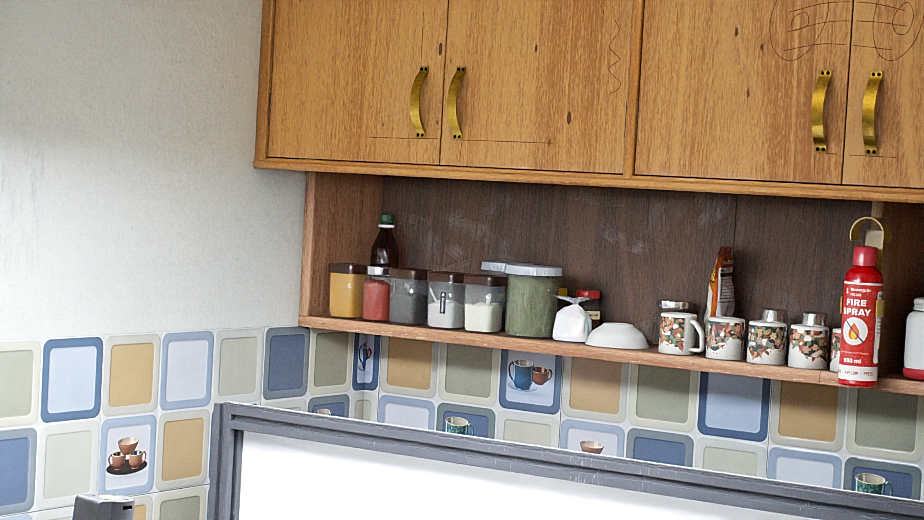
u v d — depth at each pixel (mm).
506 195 3819
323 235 3823
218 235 3585
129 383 3396
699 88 3132
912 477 3344
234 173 3613
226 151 3588
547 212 3765
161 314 3464
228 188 3601
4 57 3095
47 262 3210
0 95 3093
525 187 3794
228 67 3576
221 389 3616
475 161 3381
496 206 3832
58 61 3199
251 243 3671
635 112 3195
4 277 3128
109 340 3343
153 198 3424
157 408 3464
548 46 3295
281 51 3629
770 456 3495
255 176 3667
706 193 3569
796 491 2607
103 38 3287
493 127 3359
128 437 3403
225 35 3562
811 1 3021
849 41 2985
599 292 3653
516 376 3806
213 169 3560
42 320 3209
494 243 3835
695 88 3136
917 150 2924
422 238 3935
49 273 3215
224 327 3619
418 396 3940
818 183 3061
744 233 3525
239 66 3603
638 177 3191
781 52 3050
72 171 3245
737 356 3296
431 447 2961
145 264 3418
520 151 3328
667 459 3616
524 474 2901
